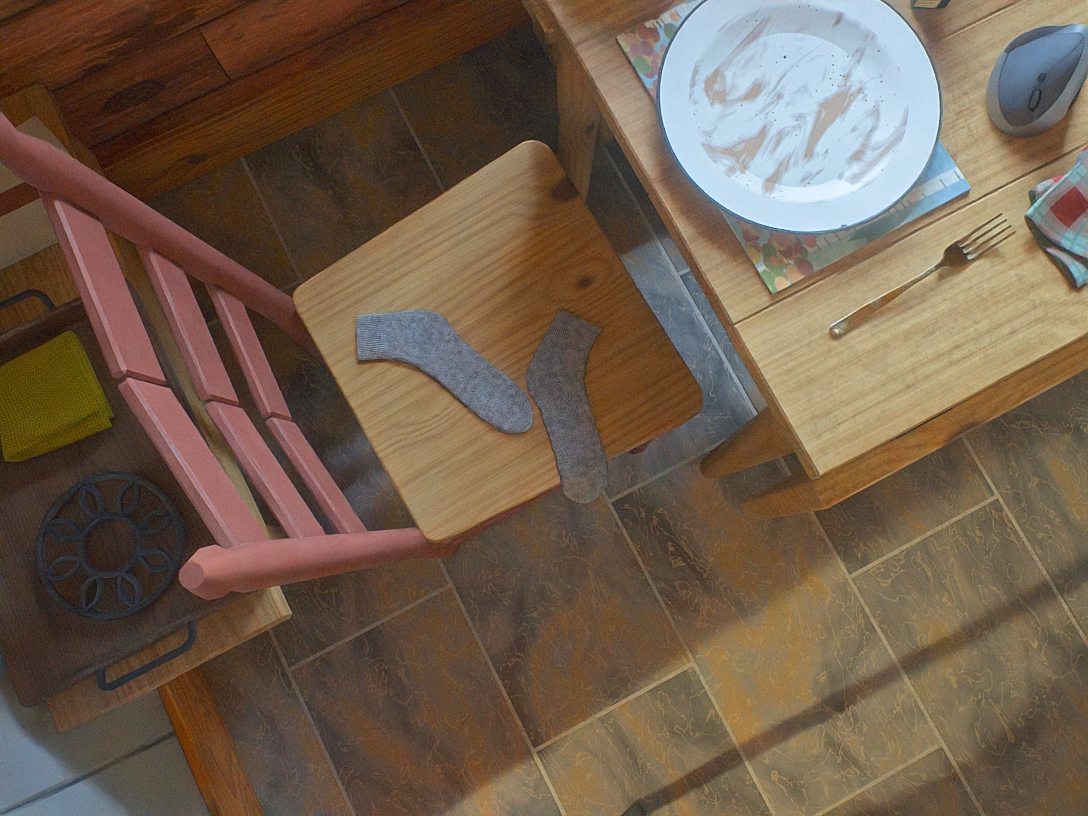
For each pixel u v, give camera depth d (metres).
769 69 0.812
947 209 0.798
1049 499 1.504
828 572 1.480
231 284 0.923
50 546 1.025
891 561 1.484
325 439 1.511
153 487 1.020
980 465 1.515
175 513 1.016
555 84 1.630
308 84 1.498
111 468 1.042
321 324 1.083
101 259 0.671
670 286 1.564
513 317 1.087
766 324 0.778
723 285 0.784
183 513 1.033
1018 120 0.788
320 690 1.439
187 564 0.509
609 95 0.815
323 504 0.867
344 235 1.575
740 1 0.806
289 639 1.452
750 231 0.788
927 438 0.791
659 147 0.806
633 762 1.424
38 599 1.015
